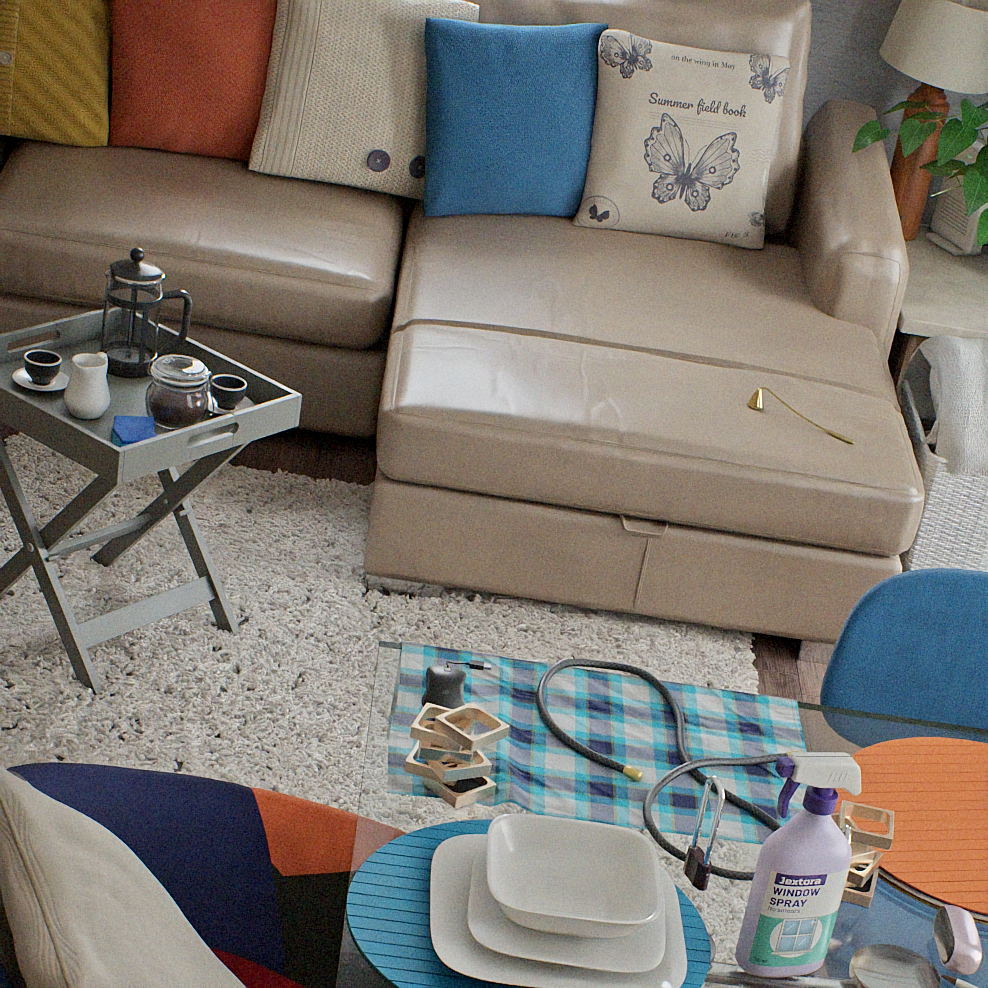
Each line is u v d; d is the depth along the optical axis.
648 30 5.475
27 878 2.408
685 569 4.752
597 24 5.410
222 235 5.087
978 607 3.327
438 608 4.743
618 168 5.419
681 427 4.670
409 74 5.343
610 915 2.606
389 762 2.843
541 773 2.884
